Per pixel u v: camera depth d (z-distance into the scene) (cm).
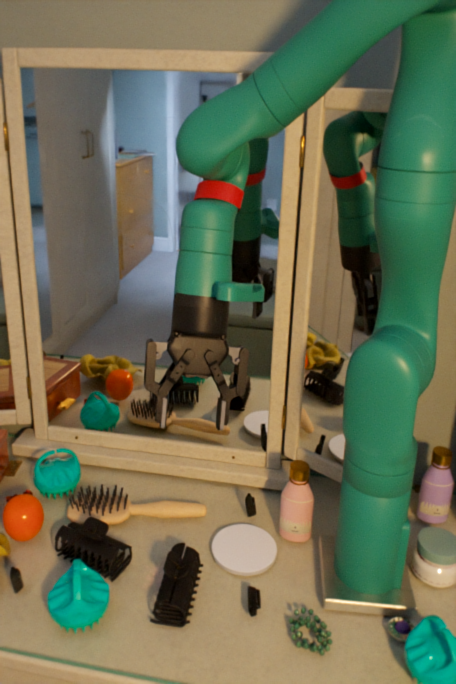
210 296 73.5
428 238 66.5
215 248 73.1
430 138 62.9
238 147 69.9
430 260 68.8
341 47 62.4
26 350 113.8
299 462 90.1
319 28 62.9
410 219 65.4
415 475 108.3
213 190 75.0
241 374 78.3
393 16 59.3
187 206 73.8
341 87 89.6
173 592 77.5
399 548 79.7
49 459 103.6
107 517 93.7
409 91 65.0
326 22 62.3
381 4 59.1
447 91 63.8
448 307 97.5
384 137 66.6
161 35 91.5
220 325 74.9
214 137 69.6
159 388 76.4
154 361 75.5
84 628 75.2
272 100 67.1
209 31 90.2
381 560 78.9
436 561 83.3
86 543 85.6
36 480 98.4
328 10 62.2
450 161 63.6
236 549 89.4
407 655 70.1
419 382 69.9
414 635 72.0
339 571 83.0
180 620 77.5
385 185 66.4
